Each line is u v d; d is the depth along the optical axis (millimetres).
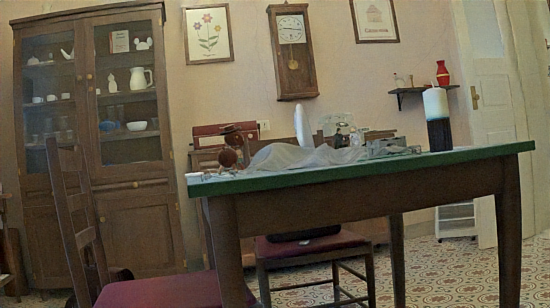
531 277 1990
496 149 917
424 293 2135
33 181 2585
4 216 2534
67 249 920
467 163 945
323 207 878
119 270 1715
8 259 2525
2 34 2952
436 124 977
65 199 931
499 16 2791
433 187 926
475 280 2166
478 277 2204
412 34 3580
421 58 3586
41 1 3021
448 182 934
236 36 3300
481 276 2209
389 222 1647
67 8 3062
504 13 2796
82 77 2672
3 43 2953
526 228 2765
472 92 2748
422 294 2126
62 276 2602
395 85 3527
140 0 2733
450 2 2769
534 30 3124
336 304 1542
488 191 954
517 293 964
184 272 2748
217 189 800
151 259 2714
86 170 1257
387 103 3506
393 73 3528
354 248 1548
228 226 836
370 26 3495
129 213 2703
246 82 3301
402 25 3566
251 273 3065
